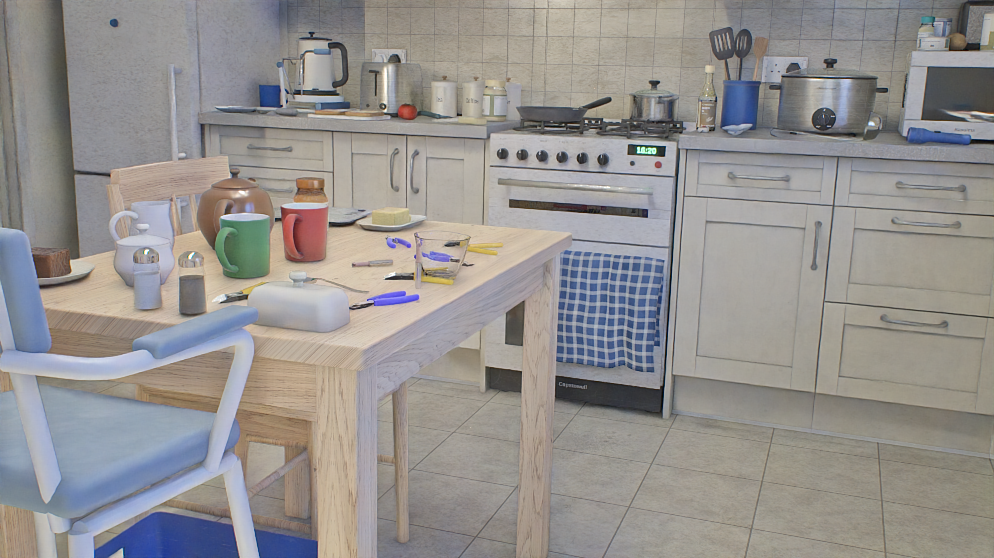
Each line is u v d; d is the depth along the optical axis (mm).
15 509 1520
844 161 2825
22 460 1071
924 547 2344
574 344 3107
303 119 3349
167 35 3469
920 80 2850
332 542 1303
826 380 2961
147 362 1003
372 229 2061
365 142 3331
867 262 2864
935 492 2656
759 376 3027
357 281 1579
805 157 2859
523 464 2167
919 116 2869
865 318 2888
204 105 3556
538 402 2126
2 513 1500
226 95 3675
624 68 3555
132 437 1168
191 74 3473
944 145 2744
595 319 3070
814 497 2601
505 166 3154
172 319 1320
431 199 3296
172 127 3464
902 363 2885
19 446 1116
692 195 2990
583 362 3104
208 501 2483
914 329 2848
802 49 3340
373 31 3860
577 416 3156
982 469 2822
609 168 3036
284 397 1309
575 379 3256
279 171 3466
